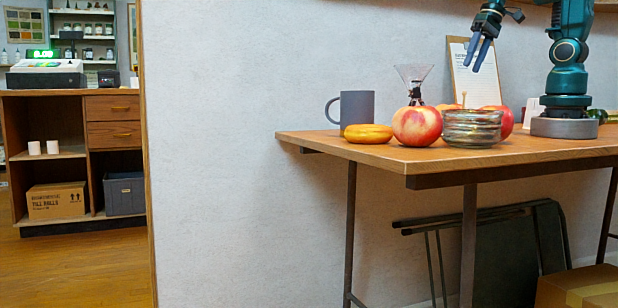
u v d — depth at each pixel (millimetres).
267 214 1171
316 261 1257
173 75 1019
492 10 1033
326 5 1151
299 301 1253
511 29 1440
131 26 4375
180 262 1092
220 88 1068
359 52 1213
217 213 1113
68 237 2378
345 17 1179
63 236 2394
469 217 737
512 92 1483
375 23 1220
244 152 1118
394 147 741
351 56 1205
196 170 1074
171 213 1065
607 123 1400
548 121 902
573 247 1775
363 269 1331
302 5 1124
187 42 1021
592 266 1456
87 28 4028
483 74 1368
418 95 902
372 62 1235
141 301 1631
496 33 1067
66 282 1780
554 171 784
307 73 1158
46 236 2385
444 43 1330
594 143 798
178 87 1027
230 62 1069
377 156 643
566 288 1282
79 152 2459
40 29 4030
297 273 1237
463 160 617
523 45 1475
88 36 4008
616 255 1886
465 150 695
